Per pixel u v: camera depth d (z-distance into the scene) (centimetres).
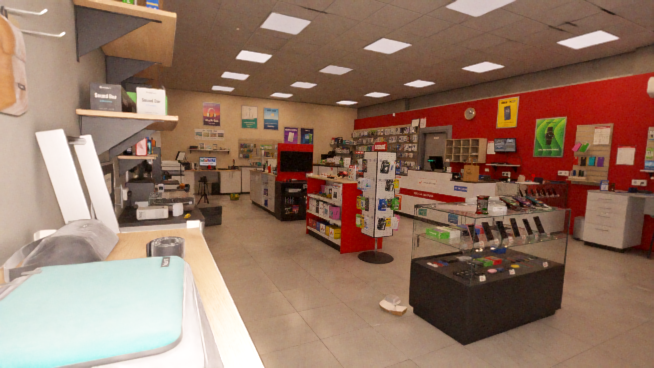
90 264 49.4
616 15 404.2
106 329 31.9
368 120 1166.1
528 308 259.3
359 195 443.9
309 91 950.6
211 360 33.4
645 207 497.1
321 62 647.6
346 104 1174.8
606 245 498.7
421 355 219.8
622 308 299.2
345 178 486.0
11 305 36.2
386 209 408.5
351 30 477.4
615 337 249.2
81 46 129.1
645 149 498.2
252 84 875.1
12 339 29.9
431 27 458.0
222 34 508.1
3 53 55.3
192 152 1002.2
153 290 41.0
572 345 236.9
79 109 124.6
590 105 561.0
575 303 307.0
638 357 224.4
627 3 373.4
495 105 720.8
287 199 650.4
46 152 85.7
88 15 129.1
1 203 66.3
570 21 425.7
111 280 43.7
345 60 629.4
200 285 55.5
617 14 401.9
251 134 1078.6
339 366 206.1
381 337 240.3
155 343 30.8
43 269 46.9
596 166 553.3
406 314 276.4
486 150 743.1
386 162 384.3
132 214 237.5
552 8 390.9
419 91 906.2
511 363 213.9
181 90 970.8
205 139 1014.8
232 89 946.3
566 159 596.0
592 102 558.3
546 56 571.5
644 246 501.5
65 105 111.8
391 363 210.5
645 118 497.4
